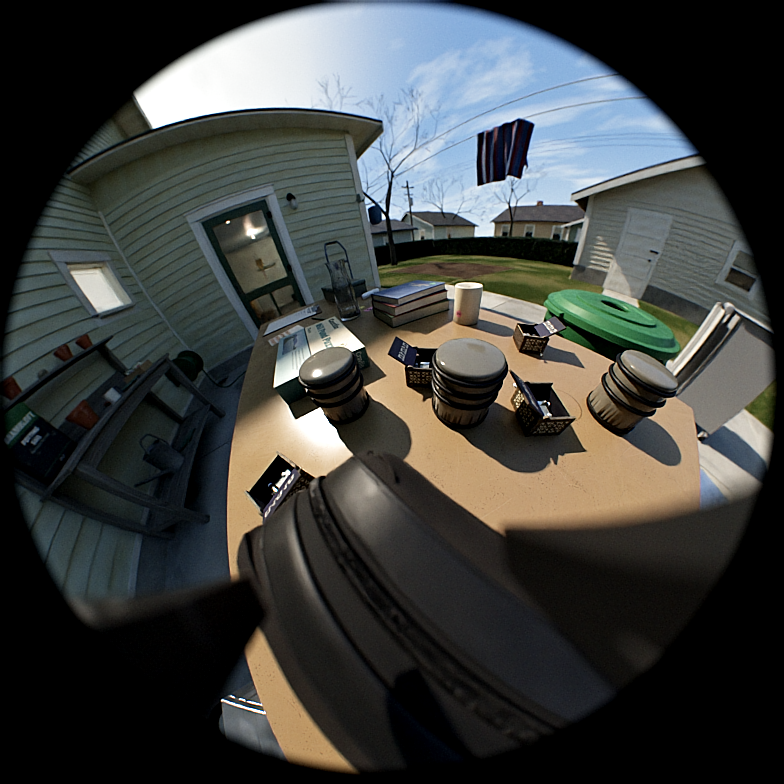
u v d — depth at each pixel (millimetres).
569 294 533
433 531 51
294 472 157
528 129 346
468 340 190
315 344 367
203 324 1751
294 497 82
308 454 222
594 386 205
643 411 109
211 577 492
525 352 297
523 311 2044
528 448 172
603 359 241
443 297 488
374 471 76
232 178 1031
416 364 286
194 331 1715
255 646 63
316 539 55
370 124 1128
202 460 1099
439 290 476
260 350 566
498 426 203
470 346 178
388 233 7308
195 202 966
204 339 1850
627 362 119
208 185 937
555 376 240
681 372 484
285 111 697
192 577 468
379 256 9745
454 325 424
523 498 137
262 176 1185
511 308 2160
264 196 1342
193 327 1687
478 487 157
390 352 257
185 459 863
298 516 67
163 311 1352
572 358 262
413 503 61
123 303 836
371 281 2785
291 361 331
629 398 120
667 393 82
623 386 124
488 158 595
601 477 121
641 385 103
